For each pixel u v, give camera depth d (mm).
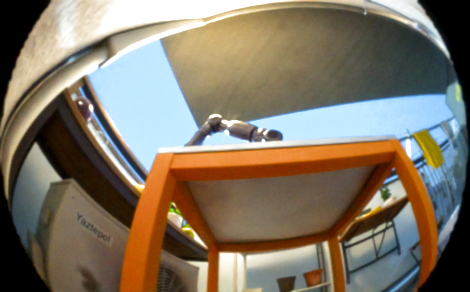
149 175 282
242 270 964
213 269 566
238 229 547
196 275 699
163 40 1603
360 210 434
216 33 1590
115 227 374
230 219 495
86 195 304
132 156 916
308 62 1763
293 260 923
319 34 1509
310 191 402
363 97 1974
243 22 1503
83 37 143
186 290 557
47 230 159
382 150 270
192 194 410
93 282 197
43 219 170
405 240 597
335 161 280
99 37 212
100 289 203
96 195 483
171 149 328
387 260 591
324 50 1634
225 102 2160
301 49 1667
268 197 414
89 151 308
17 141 62
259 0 745
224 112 2255
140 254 175
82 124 286
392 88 1772
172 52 1713
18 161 81
